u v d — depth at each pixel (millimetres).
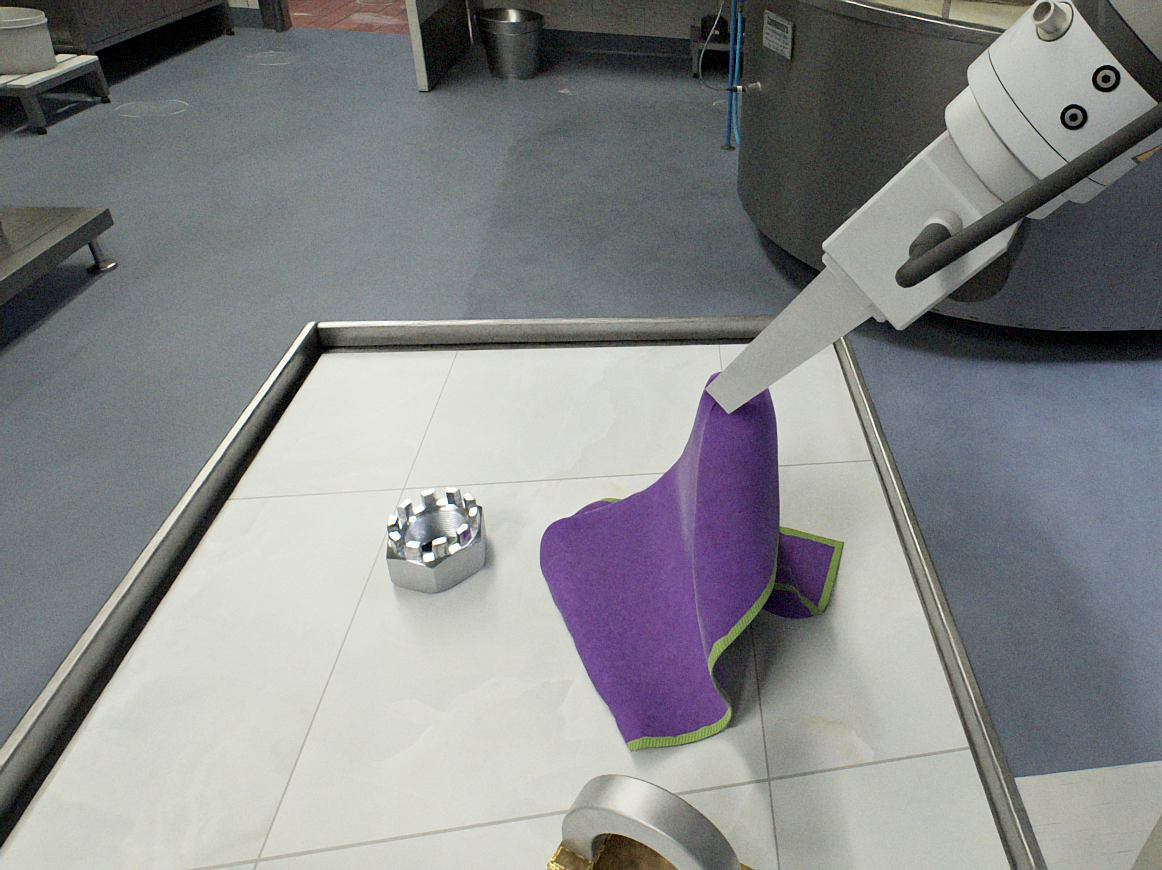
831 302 304
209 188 2505
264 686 364
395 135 3082
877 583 457
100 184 2445
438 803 330
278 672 371
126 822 311
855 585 454
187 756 335
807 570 457
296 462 488
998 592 1447
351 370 571
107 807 315
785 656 408
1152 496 1728
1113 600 1461
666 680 386
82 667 350
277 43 3994
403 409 541
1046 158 241
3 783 308
